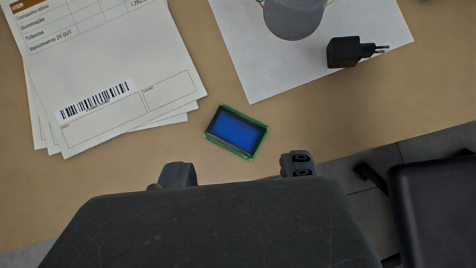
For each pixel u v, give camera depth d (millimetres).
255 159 516
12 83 540
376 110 519
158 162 520
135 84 529
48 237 514
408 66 524
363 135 515
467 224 758
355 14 535
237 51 535
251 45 535
